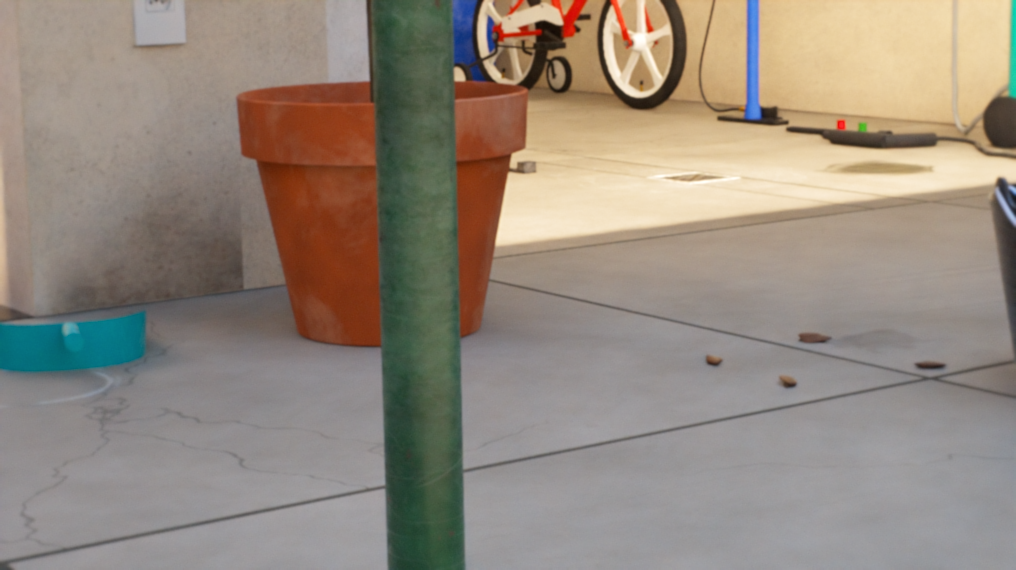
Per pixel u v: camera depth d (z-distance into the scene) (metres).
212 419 2.367
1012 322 2.453
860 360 2.623
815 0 6.029
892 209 3.993
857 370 2.564
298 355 2.716
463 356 2.691
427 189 1.188
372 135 2.642
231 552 1.857
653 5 6.634
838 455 2.158
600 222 3.885
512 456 2.177
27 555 1.861
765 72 6.238
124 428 2.331
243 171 3.193
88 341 2.649
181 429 2.322
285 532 1.916
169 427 2.332
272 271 3.246
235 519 1.962
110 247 3.080
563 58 6.872
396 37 1.174
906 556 1.811
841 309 2.971
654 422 2.315
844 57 5.958
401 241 1.194
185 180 3.137
